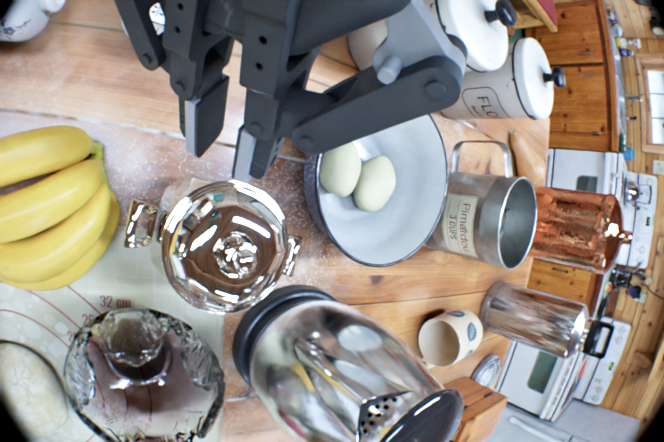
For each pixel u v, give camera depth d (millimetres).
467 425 469
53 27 199
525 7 1970
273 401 263
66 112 228
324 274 412
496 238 376
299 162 373
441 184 398
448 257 549
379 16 70
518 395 2056
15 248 167
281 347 285
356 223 412
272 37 77
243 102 328
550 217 591
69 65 220
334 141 105
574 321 477
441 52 76
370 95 87
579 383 2056
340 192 368
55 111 221
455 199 430
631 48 1922
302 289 375
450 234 437
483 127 567
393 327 497
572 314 489
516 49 349
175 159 298
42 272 180
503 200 372
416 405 205
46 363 222
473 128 555
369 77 96
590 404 1936
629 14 1615
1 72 175
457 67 75
